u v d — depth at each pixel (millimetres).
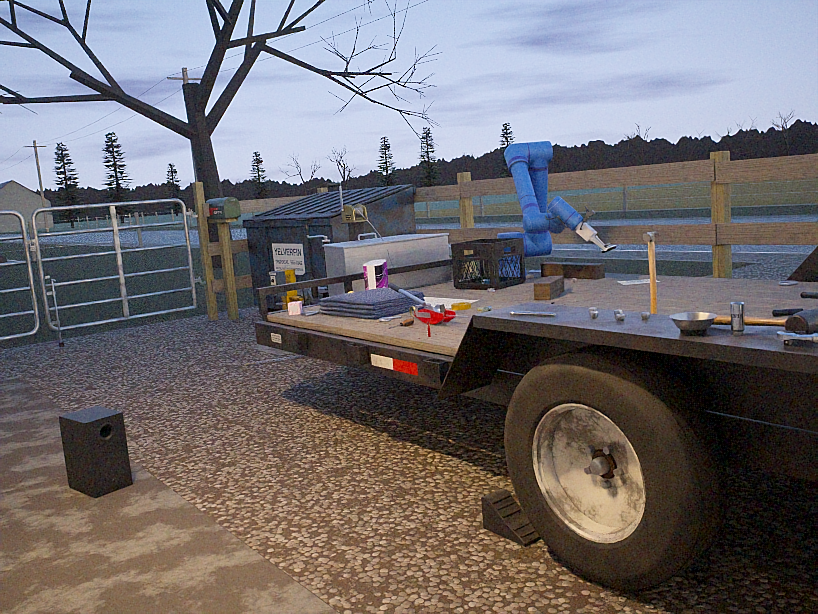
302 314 4059
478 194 6492
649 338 1836
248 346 6282
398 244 4838
